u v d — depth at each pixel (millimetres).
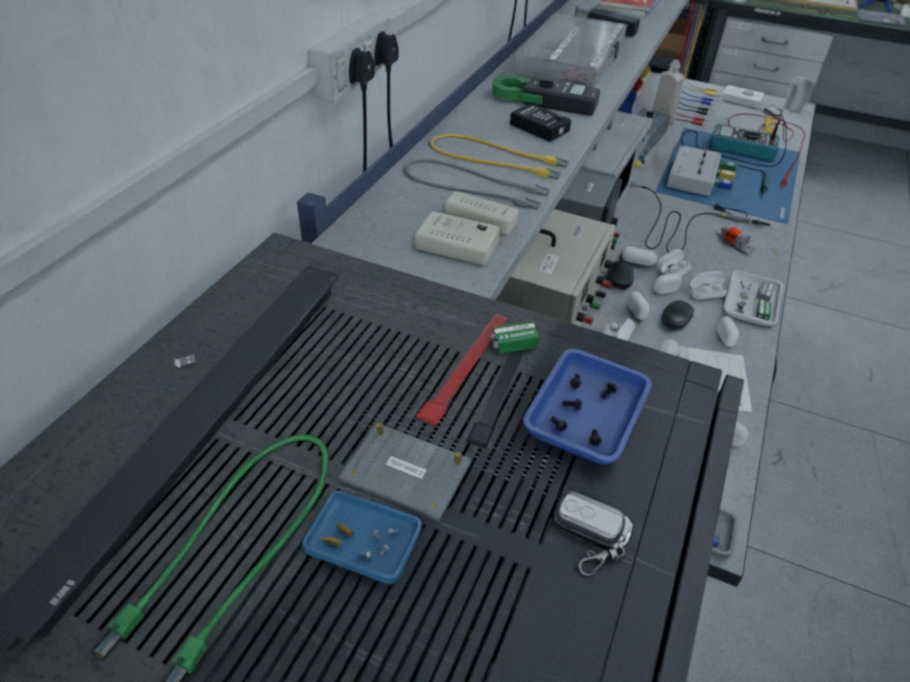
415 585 558
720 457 667
